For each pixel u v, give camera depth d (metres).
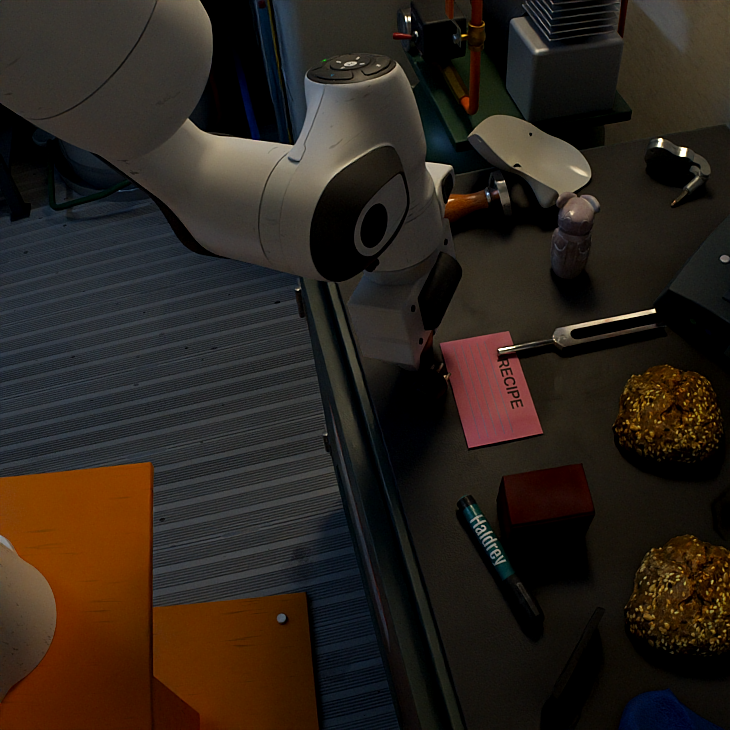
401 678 0.793
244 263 2.021
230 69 2.544
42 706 0.696
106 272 2.046
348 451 0.836
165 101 0.391
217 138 0.615
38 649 0.721
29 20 0.320
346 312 0.892
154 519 1.612
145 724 0.683
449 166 0.736
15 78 0.343
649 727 0.584
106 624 0.746
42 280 2.048
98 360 1.872
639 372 0.810
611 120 1.135
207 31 0.405
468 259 0.924
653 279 0.883
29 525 0.818
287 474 1.653
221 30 2.470
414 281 0.713
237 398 1.776
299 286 1.096
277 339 1.867
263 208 0.575
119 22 0.347
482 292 0.893
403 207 0.609
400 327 0.706
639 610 0.639
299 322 1.893
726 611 0.613
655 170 0.990
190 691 1.375
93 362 1.870
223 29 2.324
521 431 0.780
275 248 0.582
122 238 2.116
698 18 1.076
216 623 1.454
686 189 0.948
